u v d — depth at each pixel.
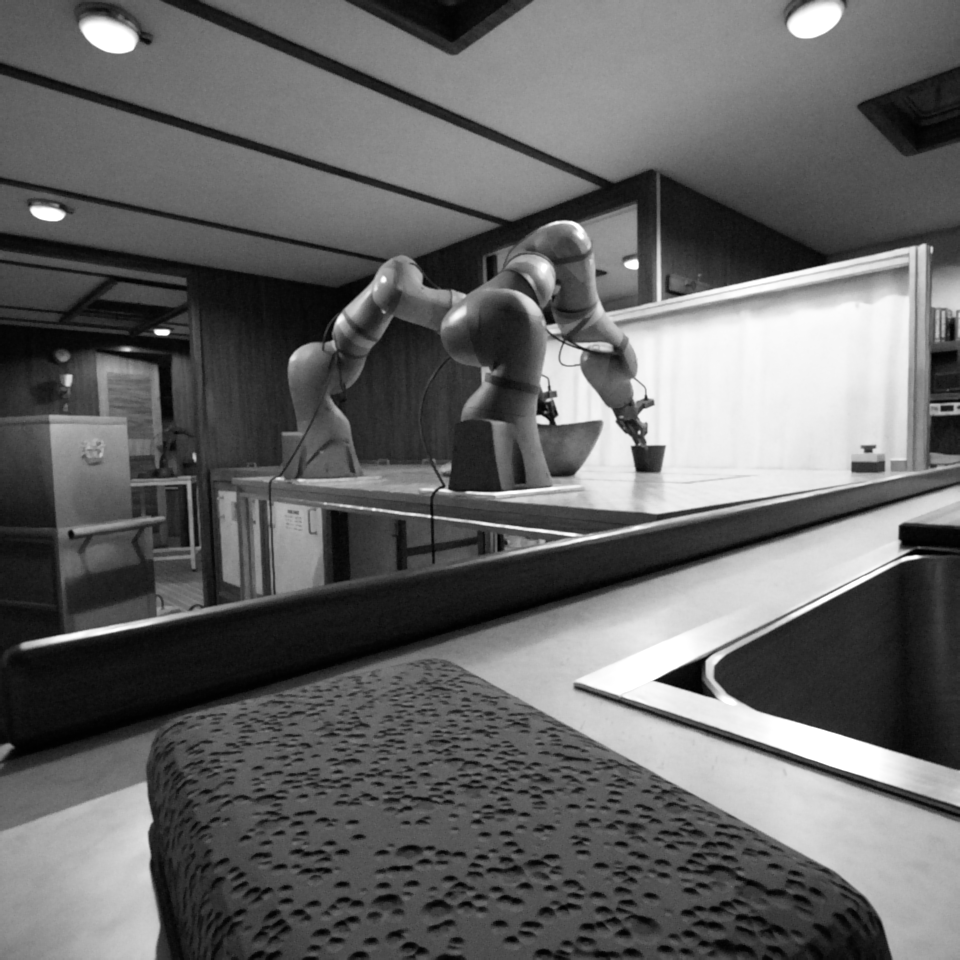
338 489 1.757
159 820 0.103
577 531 1.121
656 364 2.476
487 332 1.361
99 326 5.444
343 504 1.783
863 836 0.126
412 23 1.603
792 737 0.164
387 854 0.081
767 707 0.259
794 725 0.170
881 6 1.602
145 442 6.226
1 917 0.110
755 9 1.601
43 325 5.349
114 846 0.129
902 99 2.210
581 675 0.216
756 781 0.147
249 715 0.123
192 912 0.079
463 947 0.065
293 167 2.441
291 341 4.117
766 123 2.190
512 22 1.627
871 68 1.874
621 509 1.035
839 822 0.131
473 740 0.111
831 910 0.071
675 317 2.399
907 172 2.636
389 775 0.100
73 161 2.344
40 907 0.112
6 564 2.000
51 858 0.126
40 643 0.174
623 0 1.556
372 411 4.098
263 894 0.074
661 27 1.662
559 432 1.938
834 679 0.311
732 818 0.088
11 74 1.776
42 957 0.101
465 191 2.717
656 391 2.483
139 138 2.183
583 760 0.103
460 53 1.752
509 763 0.103
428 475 2.273
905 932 0.102
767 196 2.862
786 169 2.575
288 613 0.218
